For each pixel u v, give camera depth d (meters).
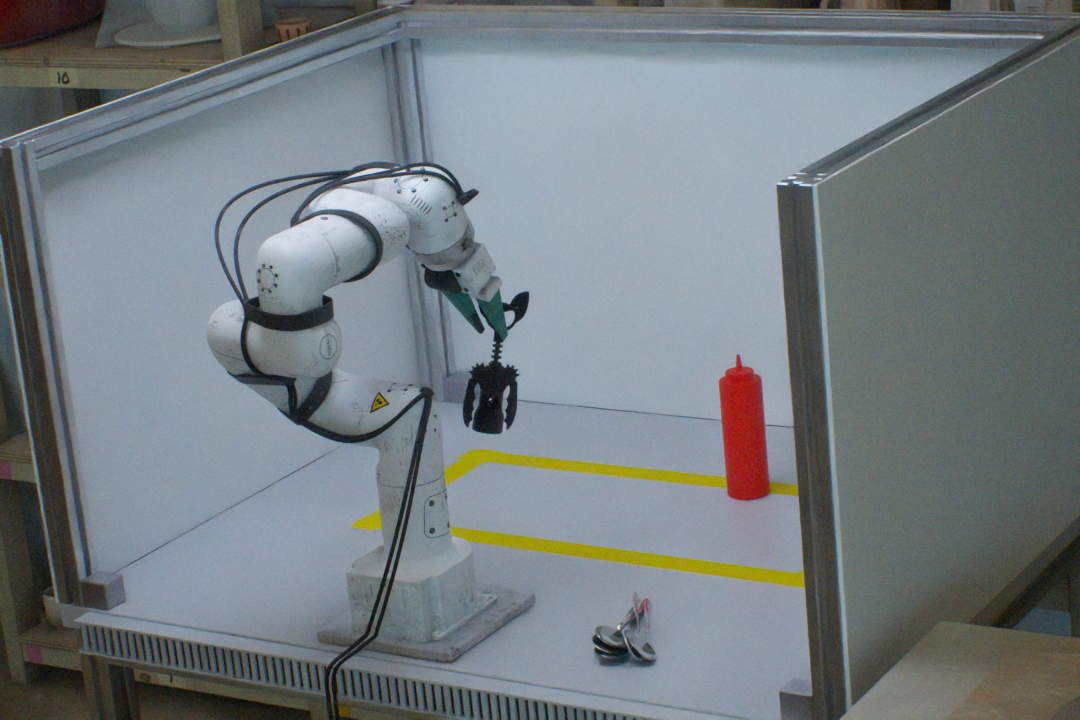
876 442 2.795
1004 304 3.066
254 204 3.648
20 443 4.822
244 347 2.975
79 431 3.380
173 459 3.543
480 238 3.934
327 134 3.777
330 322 2.962
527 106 3.821
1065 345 3.243
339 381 3.157
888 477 2.828
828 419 2.704
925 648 2.767
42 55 4.468
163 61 4.321
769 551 3.317
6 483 4.851
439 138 3.918
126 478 3.465
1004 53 3.418
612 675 3.005
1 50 4.558
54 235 3.312
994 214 3.020
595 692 2.967
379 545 3.464
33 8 4.587
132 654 3.286
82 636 3.327
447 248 3.113
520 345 3.955
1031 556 3.201
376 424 3.102
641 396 3.871
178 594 3.365
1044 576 3.314
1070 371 3.264
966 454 3.005
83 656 3.392
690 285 3.770
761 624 3.103
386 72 3.882
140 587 3.400
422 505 3.119
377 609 3.134
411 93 3.874
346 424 3.133
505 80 3.827
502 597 3.221
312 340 2.941
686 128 3.696
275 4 4.724
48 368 3.263
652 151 3.736
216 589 3.369
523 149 3.847
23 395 3.291
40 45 4.567
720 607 3.163
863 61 3.525
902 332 2.830
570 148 3.805
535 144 3.834
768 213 3.670
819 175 2.667
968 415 3.001
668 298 3.796
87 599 3.345
